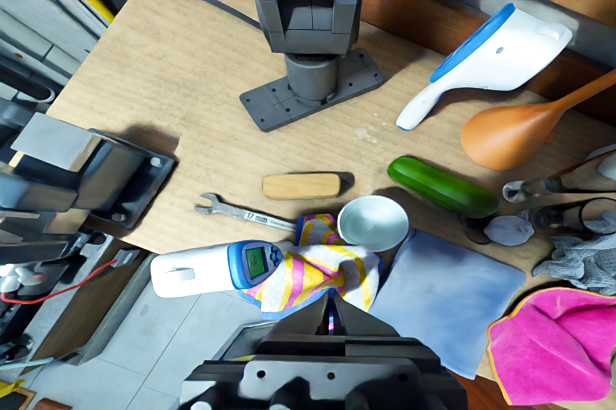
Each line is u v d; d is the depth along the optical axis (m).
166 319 1.118
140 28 0.262
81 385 1.091
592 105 0.266
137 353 1.107
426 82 0.275
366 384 0.052
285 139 0.265
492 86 0.163
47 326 0.824
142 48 0.261
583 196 0.278
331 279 0.181
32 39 0.721
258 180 0.262
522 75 0.147
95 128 0.256
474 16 0.226
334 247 0.179
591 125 0.282
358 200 0.206
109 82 0.258
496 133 0.243
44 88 0.732
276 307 0.173
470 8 0.226
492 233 0.247
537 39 0.132
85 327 0.990
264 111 0.254
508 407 0.556
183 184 0.258
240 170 0.261
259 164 0.263
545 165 0.278
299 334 0.070
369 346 0.064
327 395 0.051
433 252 0.255
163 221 0.256
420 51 0.276
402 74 0.274
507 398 0.257
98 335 1.005
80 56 0.780
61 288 0.830
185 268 0.118
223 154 0.261
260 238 0.260
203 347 1.121
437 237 0.261
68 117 0.255
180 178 0.258
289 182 0.228
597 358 0.245
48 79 0.787
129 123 0.258
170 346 1.115
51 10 0.551
